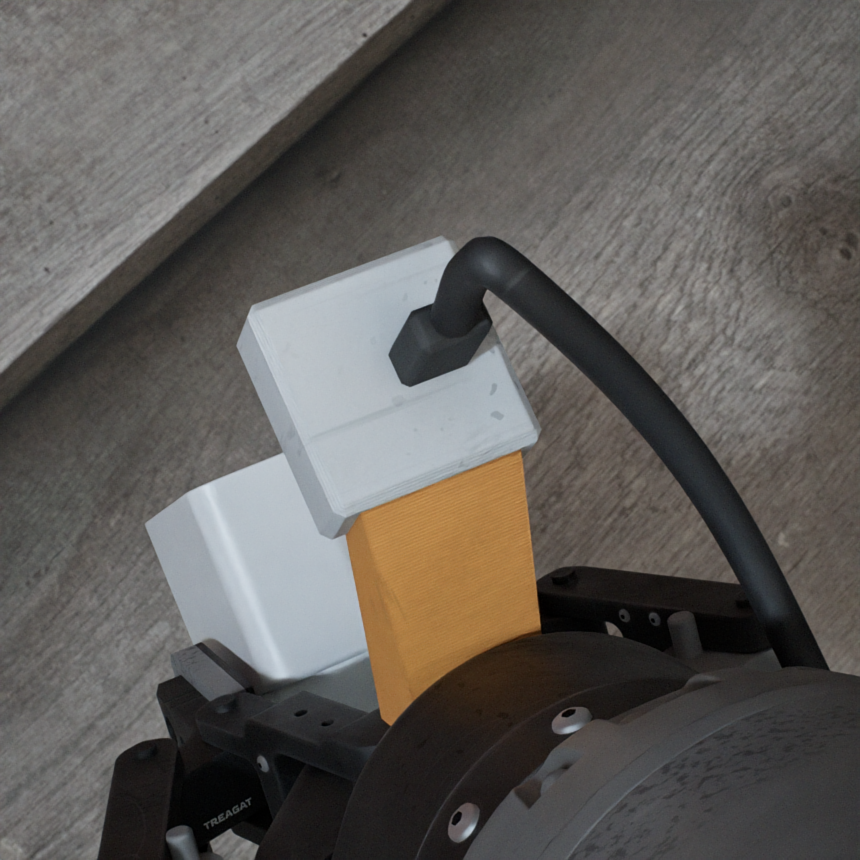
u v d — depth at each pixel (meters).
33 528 0.806
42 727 0.788
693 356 0.825
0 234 0.834
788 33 0.858
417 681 0.406
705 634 0.459
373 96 0.849
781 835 0.278
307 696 0.457
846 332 0.828
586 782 0.322
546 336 0.365
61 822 0.779
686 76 0.853
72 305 0.827
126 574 0.802
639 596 0.473
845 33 0.859
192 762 0.469
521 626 0.411
